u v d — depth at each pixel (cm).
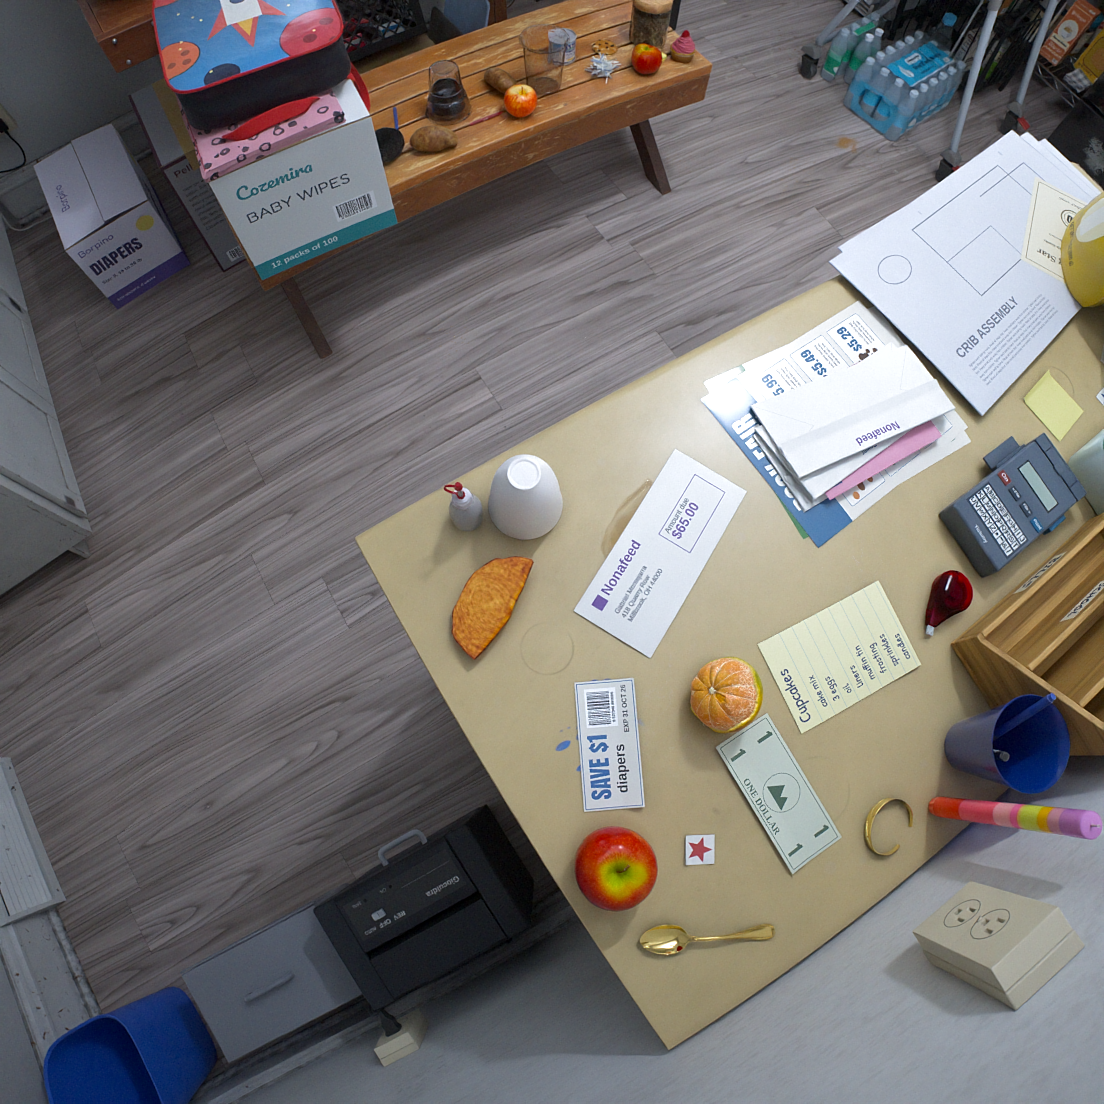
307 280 189.7
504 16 190.4
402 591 72.6
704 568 74.1
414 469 174.0
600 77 154.0
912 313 82.6
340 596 164.7
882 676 71.0
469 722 69.1
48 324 185.6
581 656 71.2
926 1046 40.9
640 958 62.9
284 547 167.7
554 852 65.7
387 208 132.8
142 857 145.4
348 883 145.7
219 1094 121.8
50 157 167.8
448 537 74.3
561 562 73.9
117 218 161.4
